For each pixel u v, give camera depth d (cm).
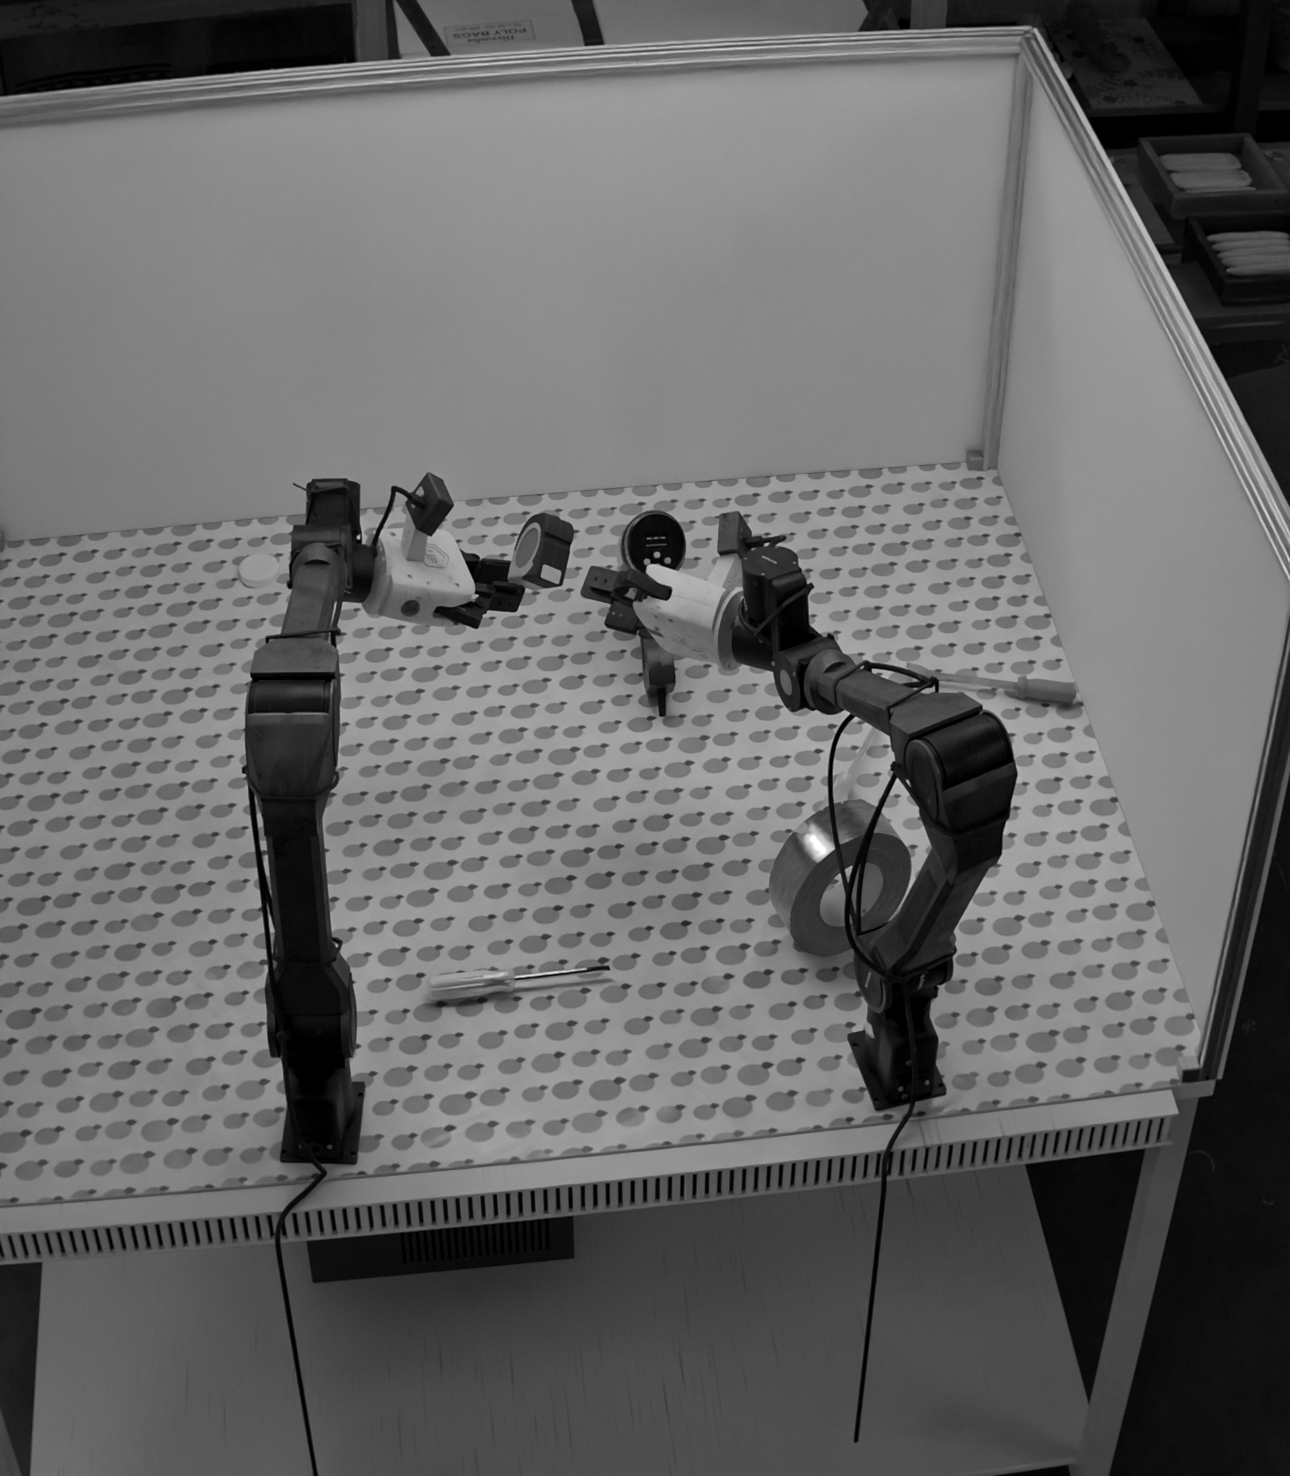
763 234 283.9
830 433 302.4
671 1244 303.0
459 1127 229.2
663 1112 230.4
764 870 254.2
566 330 288.7
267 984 218.2
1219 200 392.1
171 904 250.9
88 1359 289.7
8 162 265.6
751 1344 291.8
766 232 283.8
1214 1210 334.1
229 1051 236.1
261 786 207.9
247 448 293.2
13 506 293.8
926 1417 283.6
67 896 251.7
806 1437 281.9
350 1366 289.5
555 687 275.8
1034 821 259.3
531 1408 285.2
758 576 228.6
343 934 247.7
